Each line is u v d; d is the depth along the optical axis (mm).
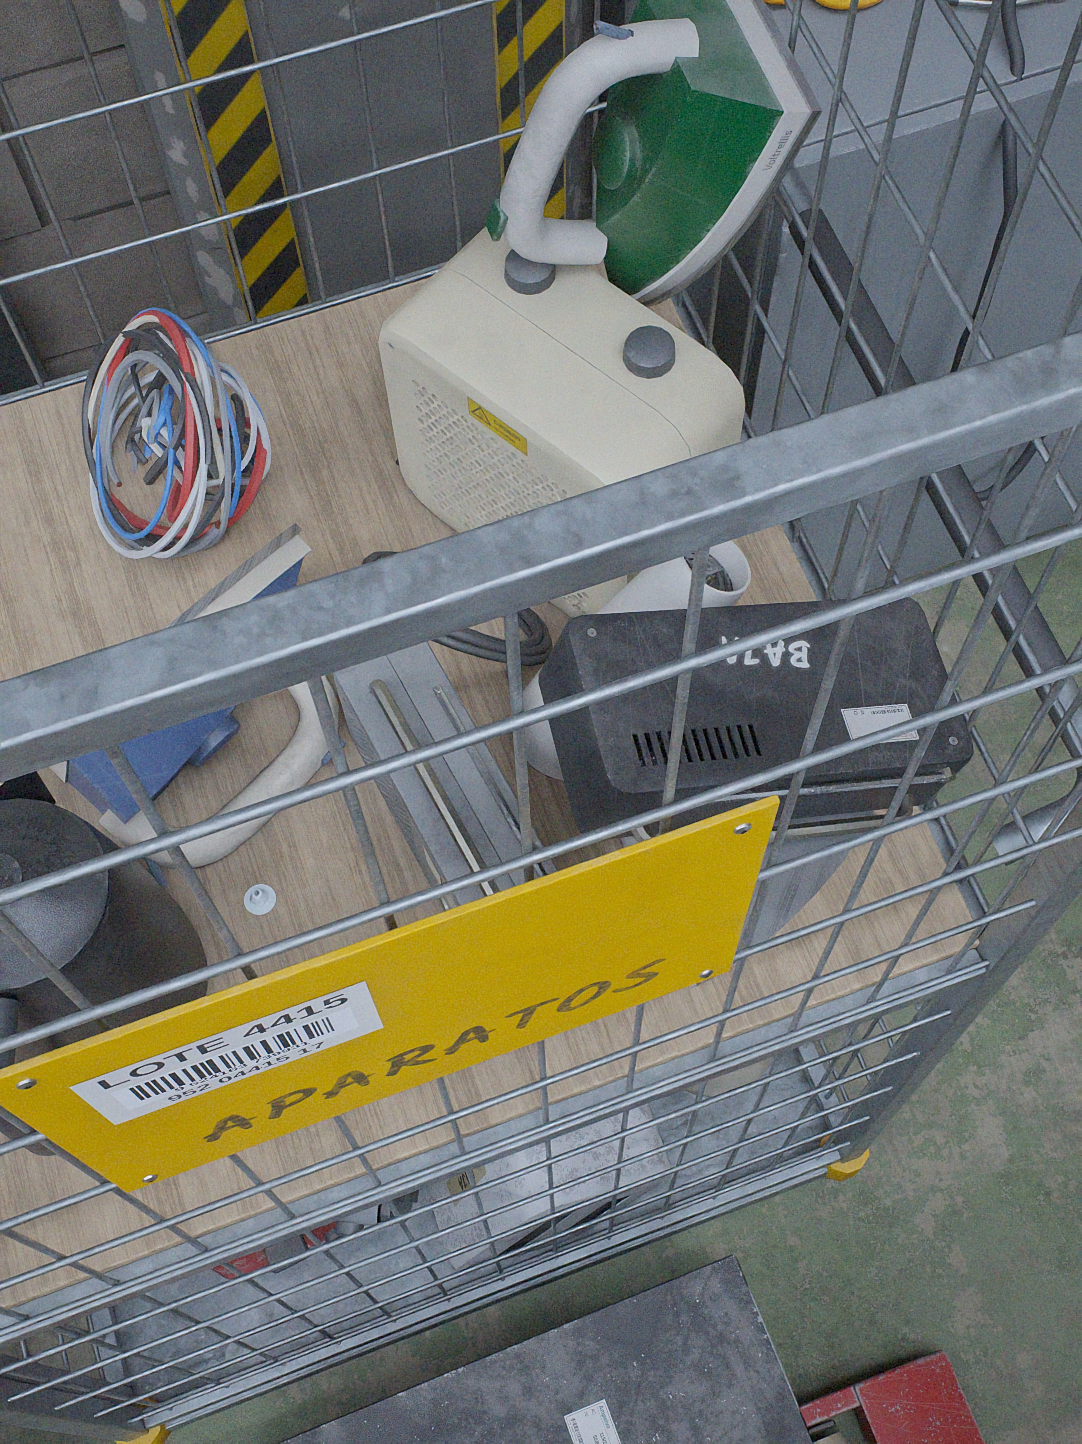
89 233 1856
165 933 1082
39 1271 985
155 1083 717
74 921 981
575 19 1564
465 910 669
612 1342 1432
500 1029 842
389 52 1496
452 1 1472
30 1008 996
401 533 1323
